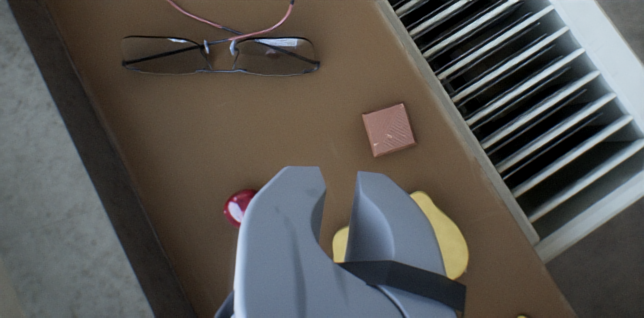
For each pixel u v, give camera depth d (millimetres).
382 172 374
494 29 751
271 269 175
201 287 357
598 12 484
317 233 228
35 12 384
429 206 359
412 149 377
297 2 402
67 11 401
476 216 367
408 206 221
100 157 355
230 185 372
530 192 605
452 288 177
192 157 376
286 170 243
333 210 368
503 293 356
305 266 178
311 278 174
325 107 384
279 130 380
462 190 371
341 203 369
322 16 400
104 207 324
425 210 358
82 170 328
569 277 1002
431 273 181
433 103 385
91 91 387
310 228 196
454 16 535
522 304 354
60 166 329
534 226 488
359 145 378
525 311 353
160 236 364
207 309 353
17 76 342
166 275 349
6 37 348
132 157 376
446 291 174
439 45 480
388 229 204
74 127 344
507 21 688
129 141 379
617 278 1001
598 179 505
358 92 387
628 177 462
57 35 397
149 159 376
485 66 907
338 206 368
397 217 211
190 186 372
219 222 366
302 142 378
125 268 315
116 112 383
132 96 386
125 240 326
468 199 369
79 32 397
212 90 387
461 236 354
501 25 716
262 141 379
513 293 356
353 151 377
